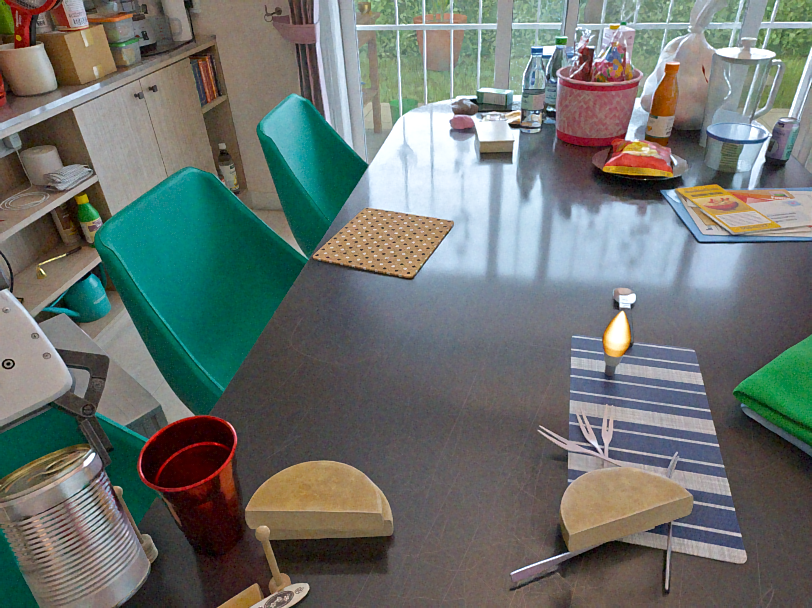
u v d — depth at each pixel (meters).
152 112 2.168
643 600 0.537
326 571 0.573
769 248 1.055
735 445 0.683
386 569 0.572
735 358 0.810
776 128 1.339
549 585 0.552
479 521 0.612
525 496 0.636
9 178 1.814
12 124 1.572
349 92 2.701
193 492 0.516
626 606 0.533
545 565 0.557
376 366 0.826
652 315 0.901
